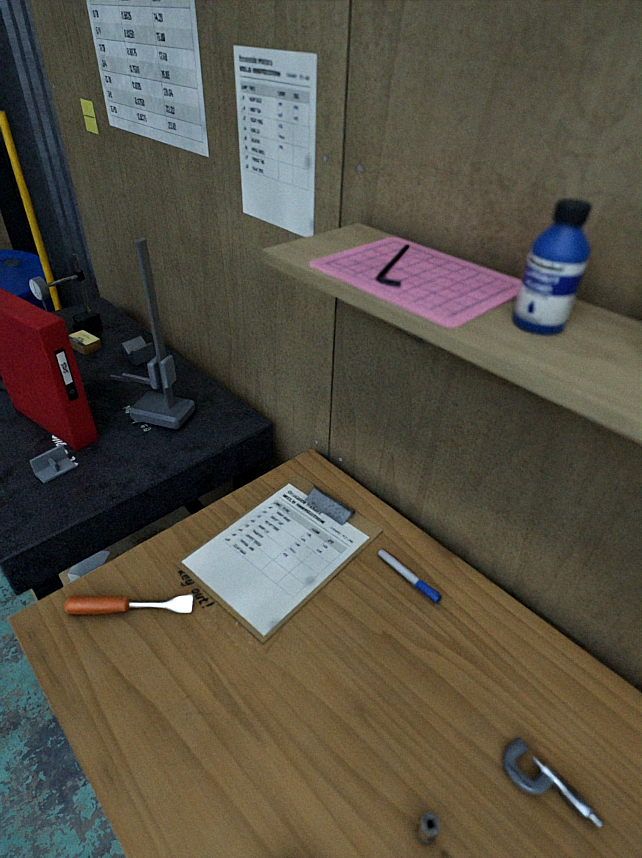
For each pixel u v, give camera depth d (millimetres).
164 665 810
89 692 775
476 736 743
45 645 830
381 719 757
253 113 955
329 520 1046
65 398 1081
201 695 776
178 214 1294
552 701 784
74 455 1150
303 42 811
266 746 725
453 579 948
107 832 1380
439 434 931
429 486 1007
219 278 1272
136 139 1300
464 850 641
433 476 987
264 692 782
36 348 1019
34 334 993
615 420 474
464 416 872
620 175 571
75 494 1059
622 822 667
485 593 927
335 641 849
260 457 1284
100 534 1056
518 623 883
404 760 716
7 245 2322
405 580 944
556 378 509
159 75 1122
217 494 1866
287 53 842
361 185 839
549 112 598
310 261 729
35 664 806
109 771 696
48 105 1960
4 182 2209
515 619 889
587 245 530
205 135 1086
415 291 652
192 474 1152
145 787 683
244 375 1372
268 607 890
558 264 529
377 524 1046
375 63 735
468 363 823
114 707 760
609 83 546
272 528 1026
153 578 933
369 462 1119
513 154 646
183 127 1132
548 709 774
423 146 731
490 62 623
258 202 1046
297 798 678
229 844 639
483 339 566
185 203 1250
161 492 1115
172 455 1159
